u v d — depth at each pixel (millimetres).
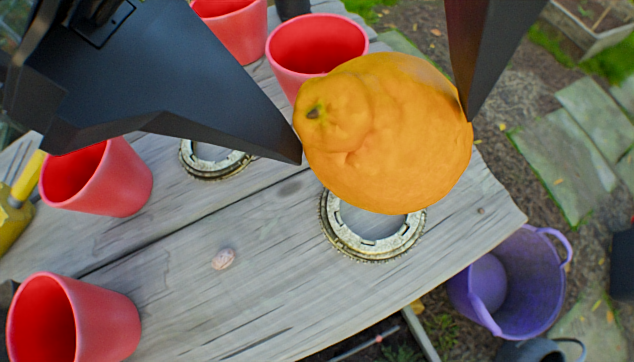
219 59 78
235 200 288
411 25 1612
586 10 1481
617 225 1003
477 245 251
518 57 1483
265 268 253
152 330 229
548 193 1098
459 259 247
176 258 259
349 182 87
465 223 261
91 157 259
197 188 290
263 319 234
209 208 282
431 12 1681
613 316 833
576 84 1387
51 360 159
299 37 279
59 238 272
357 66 82
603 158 1158
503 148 1209
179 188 292
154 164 306
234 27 289
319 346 223
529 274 842
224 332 229
